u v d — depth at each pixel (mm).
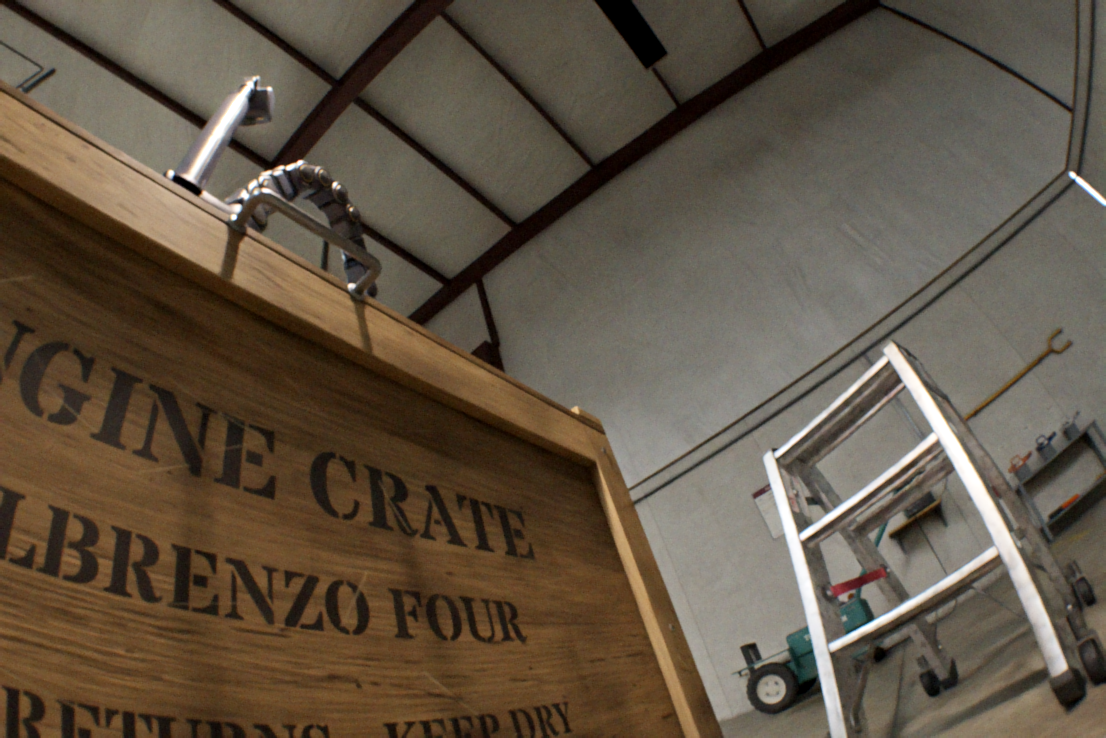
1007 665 808
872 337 4209
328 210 998
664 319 5844
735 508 4469
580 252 7142
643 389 5649
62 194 248
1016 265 3466
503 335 7470
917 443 3651
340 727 247
